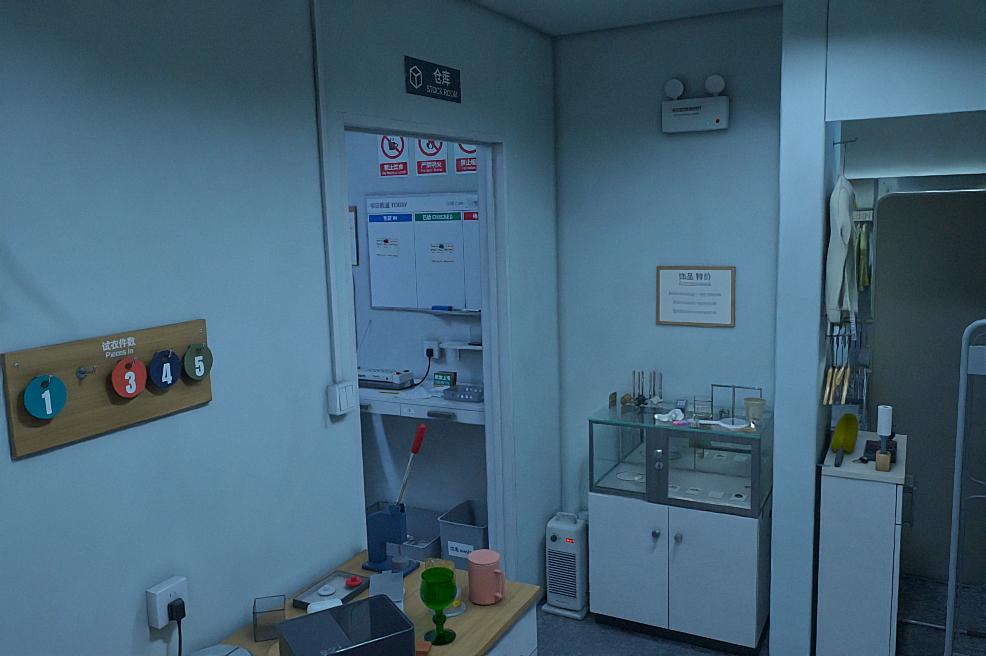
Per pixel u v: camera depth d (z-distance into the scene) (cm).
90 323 164.9
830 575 299.4
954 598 265.2
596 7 311.6
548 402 375.3
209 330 192.9
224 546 200.0
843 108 273.4
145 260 176.1
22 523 154.0
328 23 226.5
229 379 199.2
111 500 171.0
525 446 354.8
